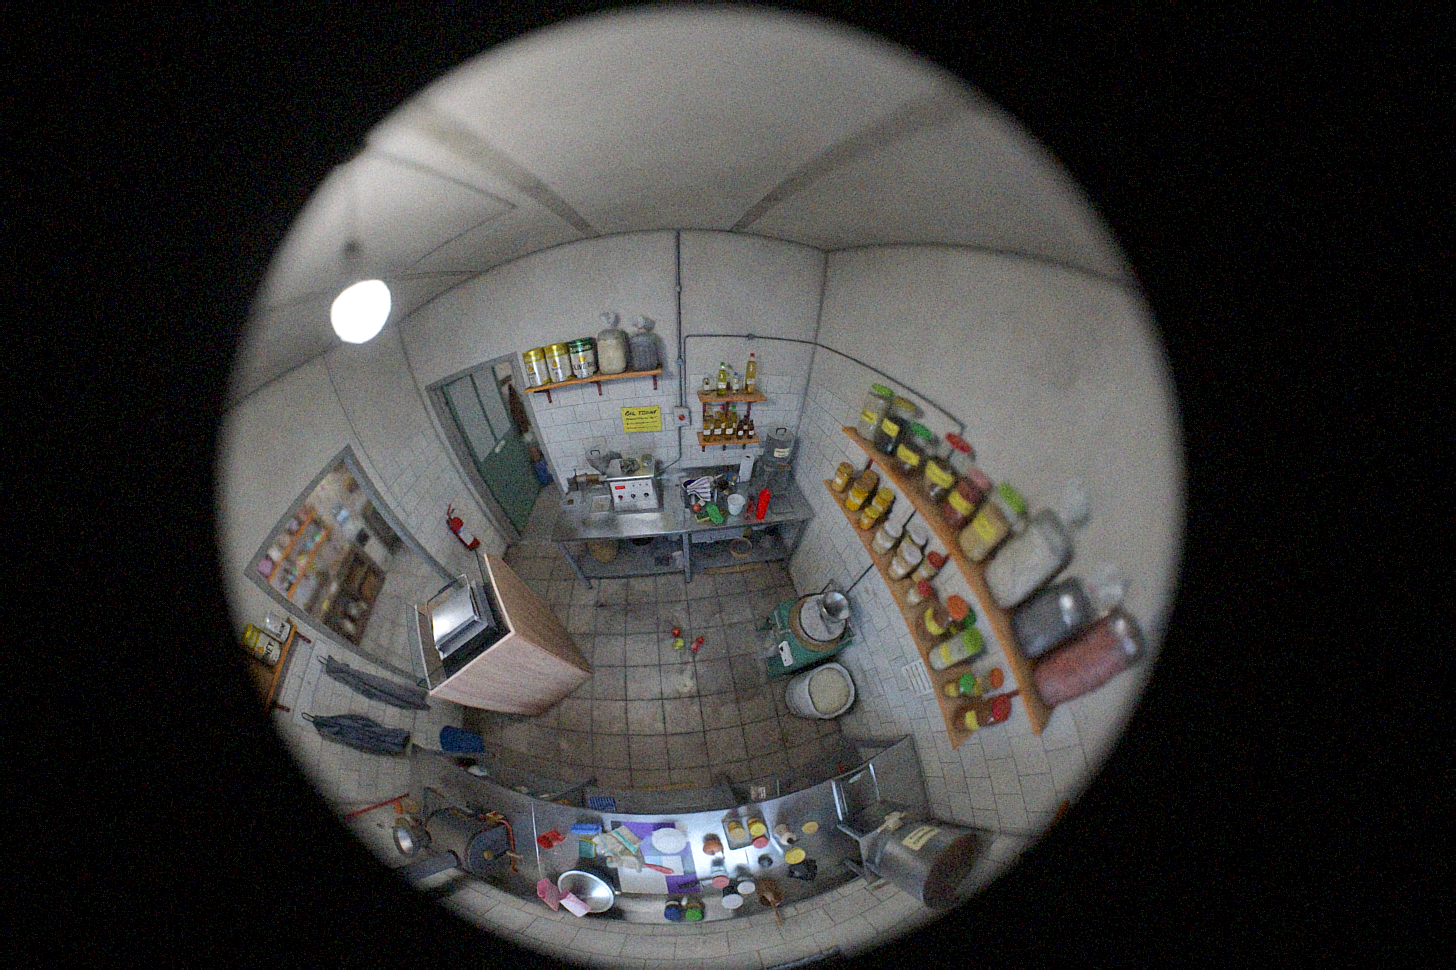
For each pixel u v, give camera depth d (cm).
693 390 175.5
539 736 116.8
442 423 146.4
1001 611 34.9
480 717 111.6
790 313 142.2
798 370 172.2
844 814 40.9
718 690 164.1
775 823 45.1
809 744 122.7
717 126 17.1
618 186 43.3
